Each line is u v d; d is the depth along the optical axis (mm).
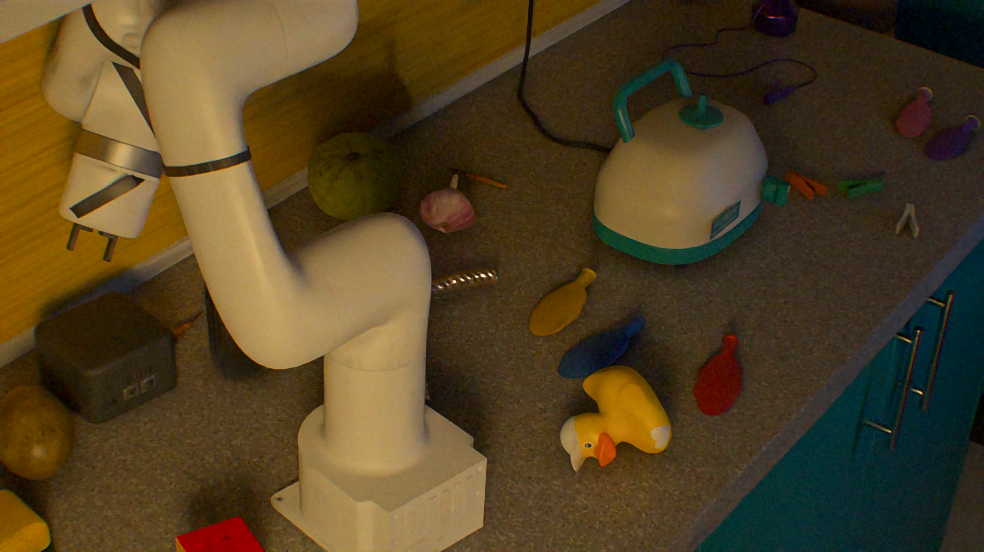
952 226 1837
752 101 2065
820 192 1878
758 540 1732
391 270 1232
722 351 1598
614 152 1735
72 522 1372
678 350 1617
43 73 1363
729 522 1626
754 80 2115
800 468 1760
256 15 1147
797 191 1884
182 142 1137
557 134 1968
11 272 1519
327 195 1744
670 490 1444
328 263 1205
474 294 1682
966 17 2629
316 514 1357
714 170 1702
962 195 1897
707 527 1446
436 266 1721
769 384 1578
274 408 1514
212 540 1283
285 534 1375
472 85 2049
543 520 1405
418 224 1788
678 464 1474
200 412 1504
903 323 1738
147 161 1380
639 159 1704
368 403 1297
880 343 1690
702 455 1485
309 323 1182
